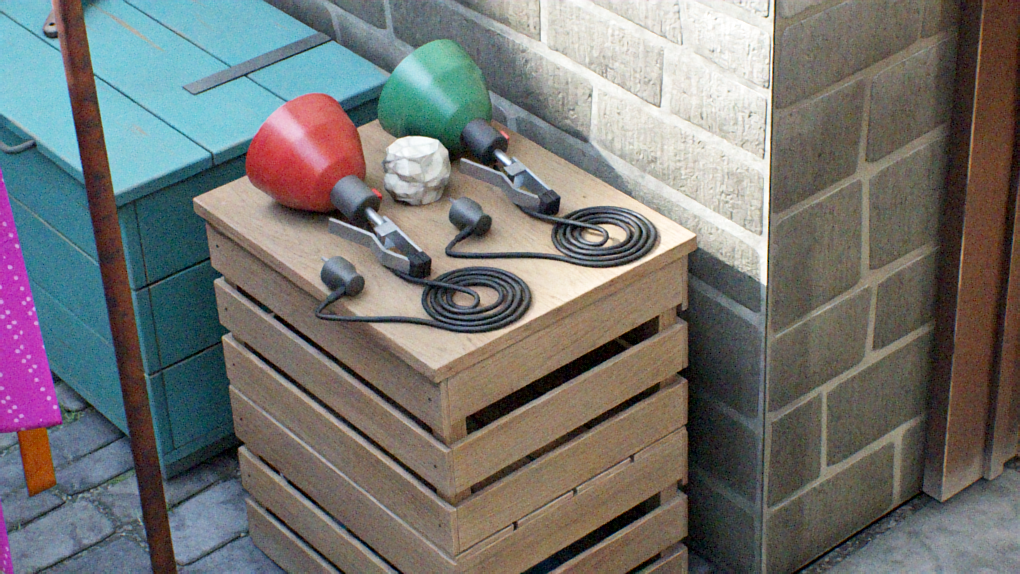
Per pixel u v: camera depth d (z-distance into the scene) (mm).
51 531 2955
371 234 2456
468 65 2621
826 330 2637
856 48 2449
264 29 3091
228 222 2564
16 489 3042
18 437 2312
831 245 2573
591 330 2452
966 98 2592
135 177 2766
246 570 2872
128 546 2925
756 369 2601
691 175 2556
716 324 2629
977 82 2571
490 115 2633
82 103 2178
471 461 2410
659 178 2608
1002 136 2651
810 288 2581
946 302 2757
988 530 2875
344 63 2995
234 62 3012
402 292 2425
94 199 2240
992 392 2879
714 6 2408
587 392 2492
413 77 2599
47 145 2845
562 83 2689
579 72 2655
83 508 2993
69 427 3149
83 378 3102
